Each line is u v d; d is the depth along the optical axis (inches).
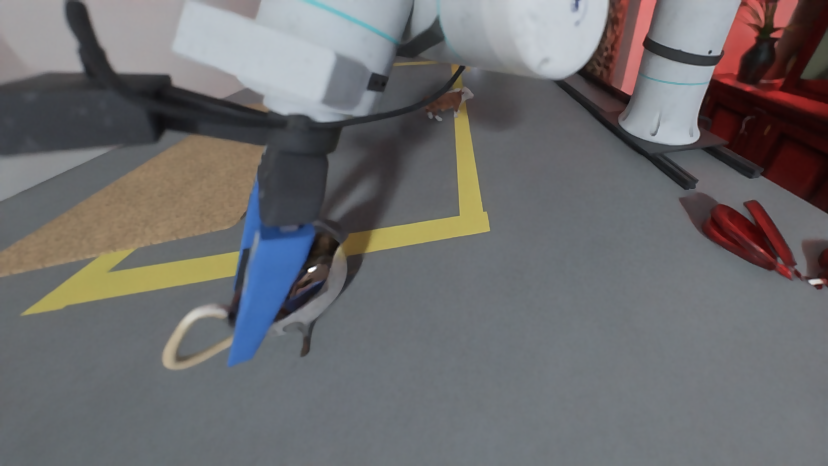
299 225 7.68
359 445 7.24
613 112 24.56
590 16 6.69
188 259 12.49
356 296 10.83
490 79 37.94
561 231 13.62
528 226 13.95
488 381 8.40
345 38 7.09
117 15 22.98
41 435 7.50
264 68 6.00
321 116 7.79
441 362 8.85
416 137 22.83
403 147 21.37
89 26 5.31
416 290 11.02
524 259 12.22
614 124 22.34
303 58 6.02
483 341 9.36
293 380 8.49
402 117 26.61
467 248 12.80
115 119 5.21
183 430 7.54
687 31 16.33
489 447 7.17
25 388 8.41
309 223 7.54
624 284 11.11
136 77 6.26
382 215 14.80
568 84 32.93
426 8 8.25
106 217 14.76
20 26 17.74
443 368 8.70
